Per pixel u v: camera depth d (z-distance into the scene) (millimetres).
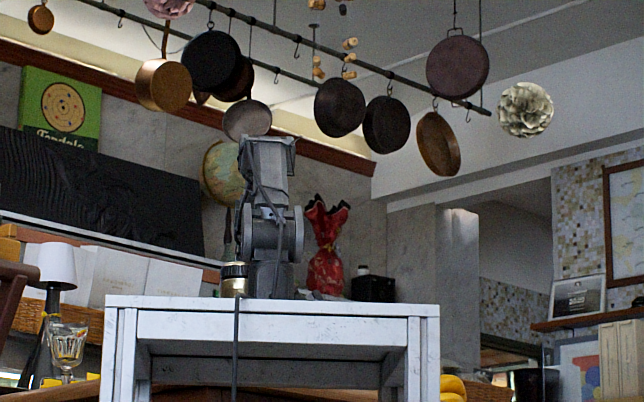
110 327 1705
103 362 1692
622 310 7006
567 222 7528
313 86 7108
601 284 7255
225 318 1719
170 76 5252
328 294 7736
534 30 7209
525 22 6740
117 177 6894
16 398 2437
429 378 1712
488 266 9134
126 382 1687
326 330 1723
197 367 2025
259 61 6859
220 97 5519
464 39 6260
